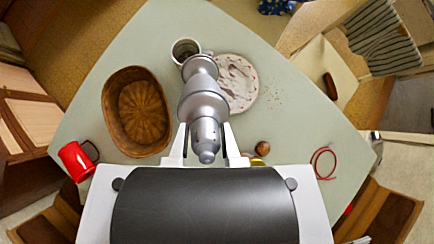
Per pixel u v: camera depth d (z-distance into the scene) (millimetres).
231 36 541
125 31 530
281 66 548
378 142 920
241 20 826
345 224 880
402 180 727
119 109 531
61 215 822
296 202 63
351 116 1330
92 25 1246
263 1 763
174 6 532
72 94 1259
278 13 823
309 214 59
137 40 532
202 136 110
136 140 536
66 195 835
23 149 559
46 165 716
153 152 476
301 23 1294
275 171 56
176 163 97
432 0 411
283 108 552
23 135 614
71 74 1254
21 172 538
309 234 54
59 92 1254
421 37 770
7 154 455
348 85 852
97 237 52
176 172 56
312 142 558
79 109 533
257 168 60
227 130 121
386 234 591
